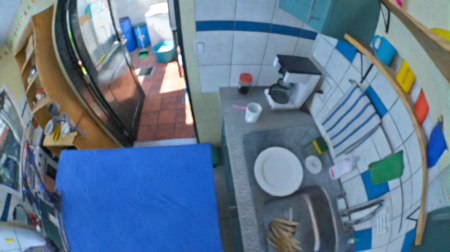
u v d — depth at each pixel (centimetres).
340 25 34.3
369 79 44.8
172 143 175.3
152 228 51.6
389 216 27.3
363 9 25.5
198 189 63.7
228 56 83.1
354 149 58.0
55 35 31.1
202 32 68.7
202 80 95.5
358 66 49.5
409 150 24.5
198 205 59.6
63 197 47.5
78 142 82.0
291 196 76.4
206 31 68.6
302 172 69.3
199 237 51.7
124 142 148.9
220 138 161.1
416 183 14.6
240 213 58.3
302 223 68.4
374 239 30.4
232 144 77.4
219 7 58.5
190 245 49.3
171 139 178.8
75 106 79.4
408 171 23.2
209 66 87.3
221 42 75.1
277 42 77.6
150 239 48.6
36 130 67.2
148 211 55.7
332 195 61.8
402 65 18.7
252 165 70.8
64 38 44.6
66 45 50.5
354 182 56.4
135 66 270.0
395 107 32.6
